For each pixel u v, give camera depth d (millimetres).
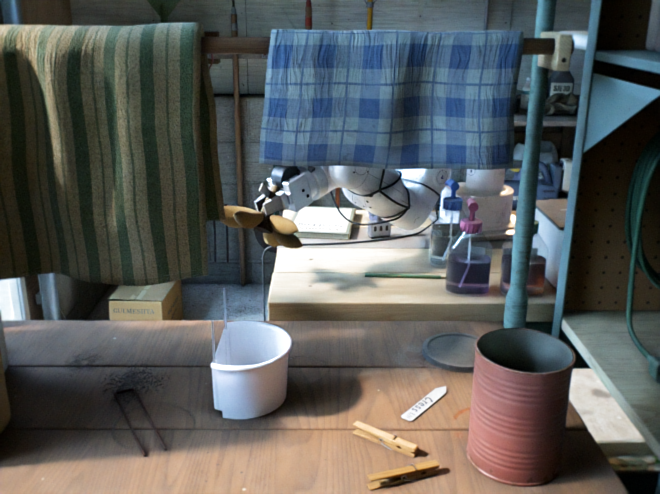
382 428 850
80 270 972
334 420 865
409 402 904
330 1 3171
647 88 817
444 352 1019
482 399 747
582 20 3199
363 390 932
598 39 991
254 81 3284
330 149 927
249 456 796
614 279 1109
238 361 964
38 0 2815
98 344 1054
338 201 3310
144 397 913
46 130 918
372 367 994
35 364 995
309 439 827
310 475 764
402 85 903
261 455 798
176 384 945
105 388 934
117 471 770
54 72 877
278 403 888
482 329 1106
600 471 773
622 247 1092
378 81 899
